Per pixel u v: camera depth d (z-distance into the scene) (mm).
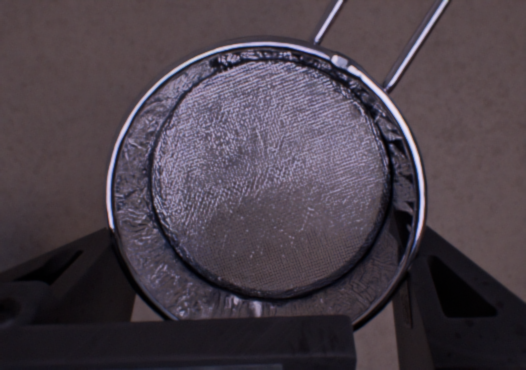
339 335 74
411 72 427
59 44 431
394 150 128
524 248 446
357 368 464
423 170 108
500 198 440
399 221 124
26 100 438
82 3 425
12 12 428
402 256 115
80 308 99
